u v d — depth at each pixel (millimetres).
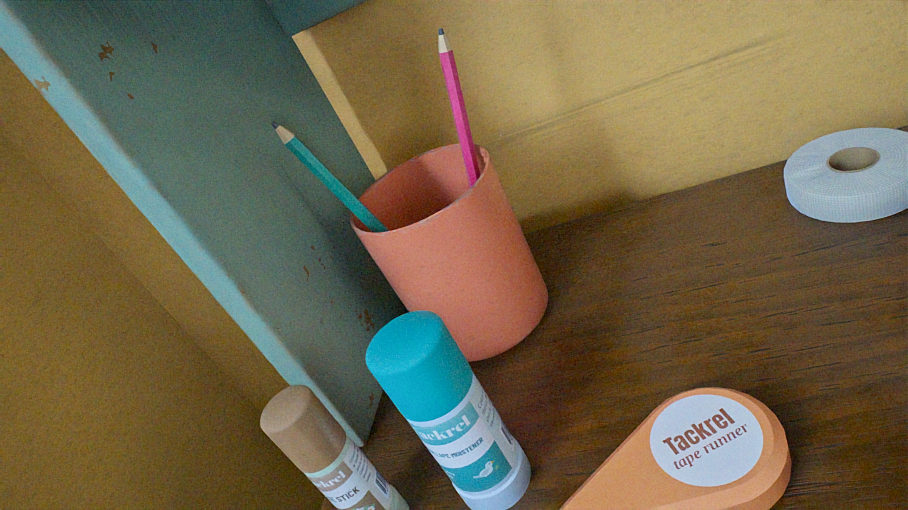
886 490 207
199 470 568
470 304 318
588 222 411
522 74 398
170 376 566
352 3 347
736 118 397
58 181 504
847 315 268
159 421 543
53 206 504
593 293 351
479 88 408
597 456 265
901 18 349
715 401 240
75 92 220
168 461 541
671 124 405
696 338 294
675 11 363
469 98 413
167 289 565
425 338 223
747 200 359
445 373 225
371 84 416
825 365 254
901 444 217
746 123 398
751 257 321
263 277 287
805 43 364
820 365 255
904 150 310
